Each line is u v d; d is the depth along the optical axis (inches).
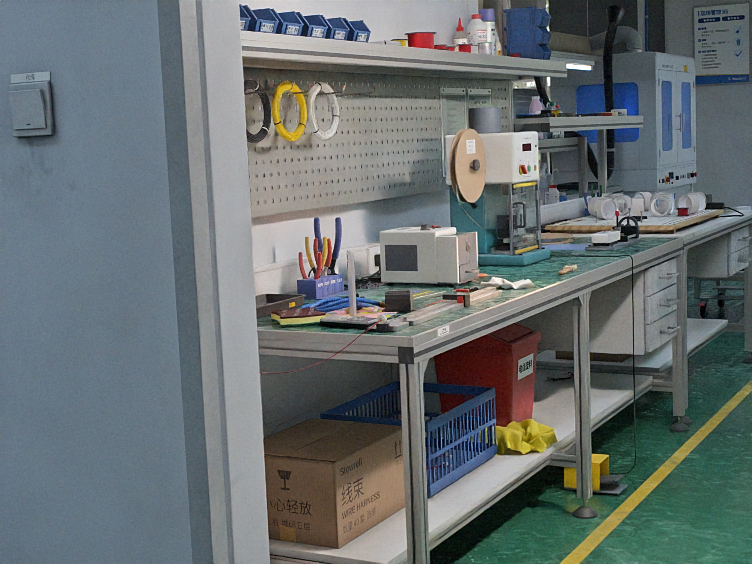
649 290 173.95
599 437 189.01
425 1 175.11
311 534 118.74
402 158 164.82
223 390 72.88
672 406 207.59
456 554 139.38
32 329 79.83
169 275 73.72
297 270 139.09
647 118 341.79
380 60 138.74
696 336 225.42
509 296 129.98
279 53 120.18
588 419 149.51
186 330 69.65
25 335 80.21
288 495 119.46
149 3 71.82
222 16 71.87
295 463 118.58
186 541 75.78
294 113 140.51
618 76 344.25
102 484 78.59
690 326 236.74
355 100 153.07
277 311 118.67
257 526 76.32
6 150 78.90
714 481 163.33
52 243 78.00
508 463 145.01
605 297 176.49
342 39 134.42
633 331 165.00
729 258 225.18
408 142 166.30
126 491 77.67
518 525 148.65
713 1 417.65
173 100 67.99
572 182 346.32
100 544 79.36
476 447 149.51
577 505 155.51
